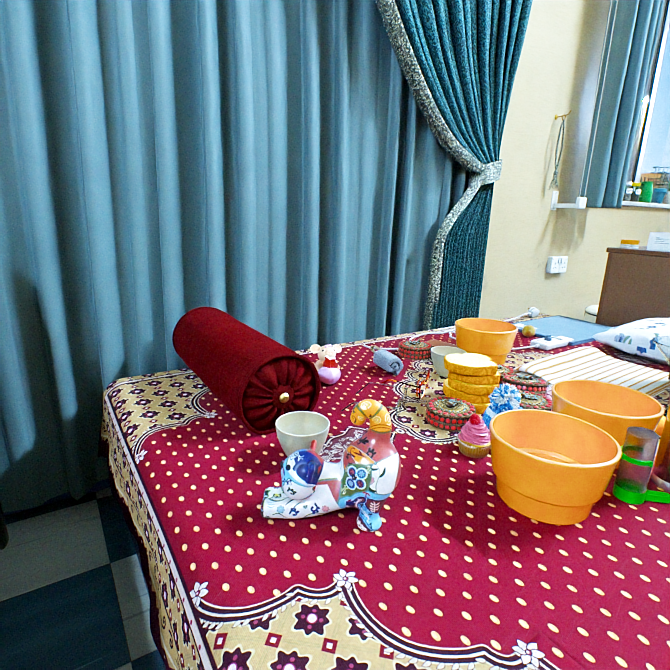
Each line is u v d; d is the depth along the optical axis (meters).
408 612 0.521
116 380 1.196
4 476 1.206
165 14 1.148
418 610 0.525
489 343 1.339
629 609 0.536
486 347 1.346
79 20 1.044
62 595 1.029
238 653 0.473
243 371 0.891
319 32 1.401
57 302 1.164
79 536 1.213
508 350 1.370
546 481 0.646
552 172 2.280
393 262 1.812
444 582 0.567
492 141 1.811
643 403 0.892
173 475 0.776
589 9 2.140
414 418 1.018
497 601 0.540
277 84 1.337
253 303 1.474
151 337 1.325
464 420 0.958
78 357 1.263
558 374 1.314
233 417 0.995
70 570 1.100
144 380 1.191
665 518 0.699
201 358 1.066
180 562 0.608
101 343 1.220
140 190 1.213
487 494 0.749
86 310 1.251
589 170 2.246
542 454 0.800
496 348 1.345
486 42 1.601
